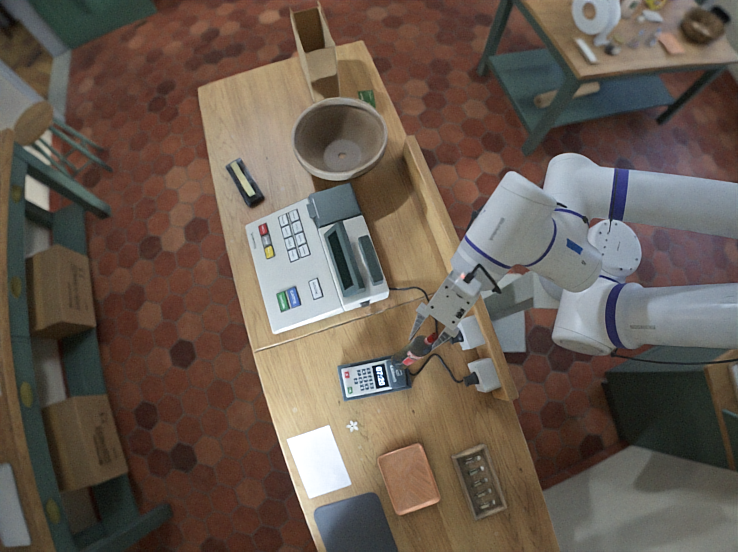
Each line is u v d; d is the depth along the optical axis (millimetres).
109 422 1581
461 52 2401
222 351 1914
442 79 2337
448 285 649
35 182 1879
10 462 926
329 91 1168
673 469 1274
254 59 2373
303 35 1119
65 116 2288
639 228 2108
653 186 545
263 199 1124
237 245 1089
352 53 1266
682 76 2450
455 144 2217
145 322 1943
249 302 1049
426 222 1111
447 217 981
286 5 2514
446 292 654
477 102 2296
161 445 1788
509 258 586
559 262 591
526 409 1859
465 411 986
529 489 934
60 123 1775
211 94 1222
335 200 1014
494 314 1713
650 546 914
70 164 2075
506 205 557
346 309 1009
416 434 971
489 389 899
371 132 1111
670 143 2274
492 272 598
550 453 1803
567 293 888
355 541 898
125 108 2288
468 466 943
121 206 2109
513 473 945
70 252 1664
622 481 1395
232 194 1128
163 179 2149
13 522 872
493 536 903
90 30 2378
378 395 995
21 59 2475
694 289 611
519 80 2112
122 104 2298
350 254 926
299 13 1028
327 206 1010
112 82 2353
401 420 979
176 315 1955
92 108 2299
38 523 891
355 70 1245
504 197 560
